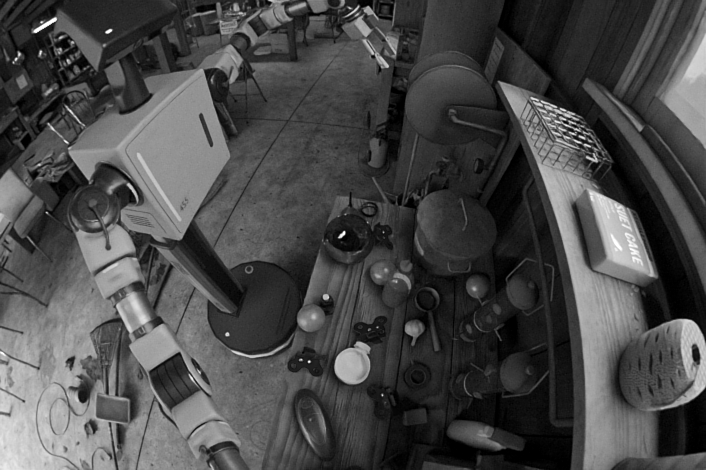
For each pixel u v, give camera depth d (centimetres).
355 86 321.2
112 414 100.7
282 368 138.6
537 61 74.0
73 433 88.4
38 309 130.5
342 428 58.6
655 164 22.2
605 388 17.4
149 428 106.8
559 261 27.3
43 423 82.5
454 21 100.1
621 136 33.2
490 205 120.7
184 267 85.5
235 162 230.4
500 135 81.7
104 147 31.7
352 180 221.2
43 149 268.2
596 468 13.0
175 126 44.2
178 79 44.5
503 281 94.8
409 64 174.2
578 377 19.2
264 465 51.3
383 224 94.8
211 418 30.7
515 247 81.2
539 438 48.1
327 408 61.4
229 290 118.5
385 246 89.8
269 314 130.4
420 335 73.5
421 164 179.6
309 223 195.0
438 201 77.2
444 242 69.7
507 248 82.5
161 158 42.5
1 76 174.7
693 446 10.8
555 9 56.0
